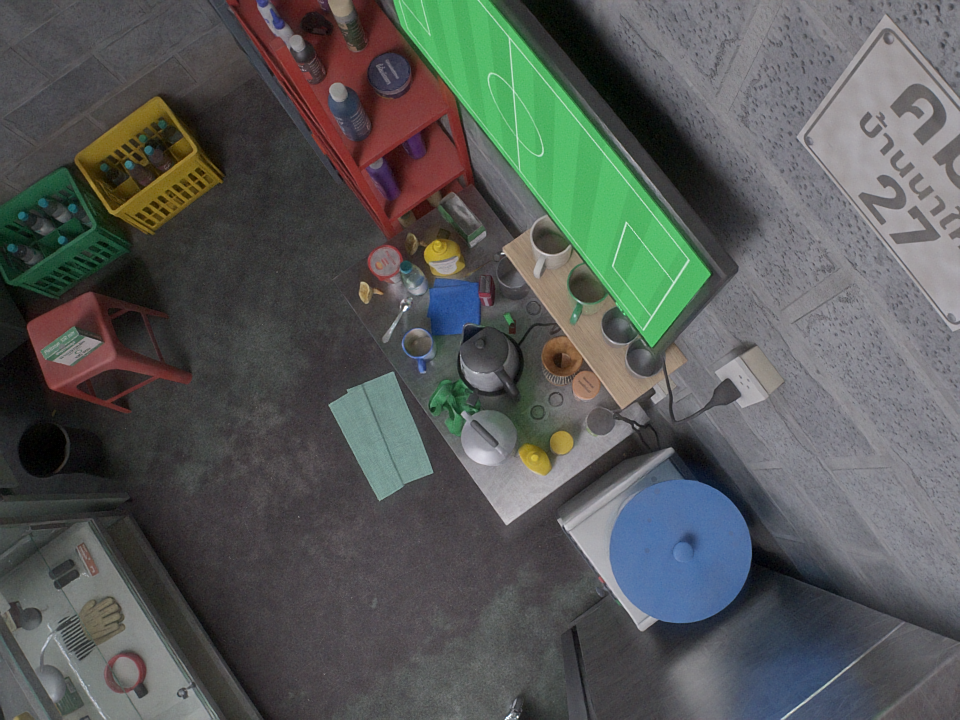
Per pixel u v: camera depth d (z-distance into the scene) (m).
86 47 2.221
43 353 2.088
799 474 1.192
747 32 0.578
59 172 2.522
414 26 1.083
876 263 0.624
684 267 0.748
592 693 1.621
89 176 2.516
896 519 0.944
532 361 1.906
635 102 0.842
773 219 0.737
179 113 2.743
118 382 2.679
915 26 0.425
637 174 0.702
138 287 2.726
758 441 1.282
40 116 2.329
